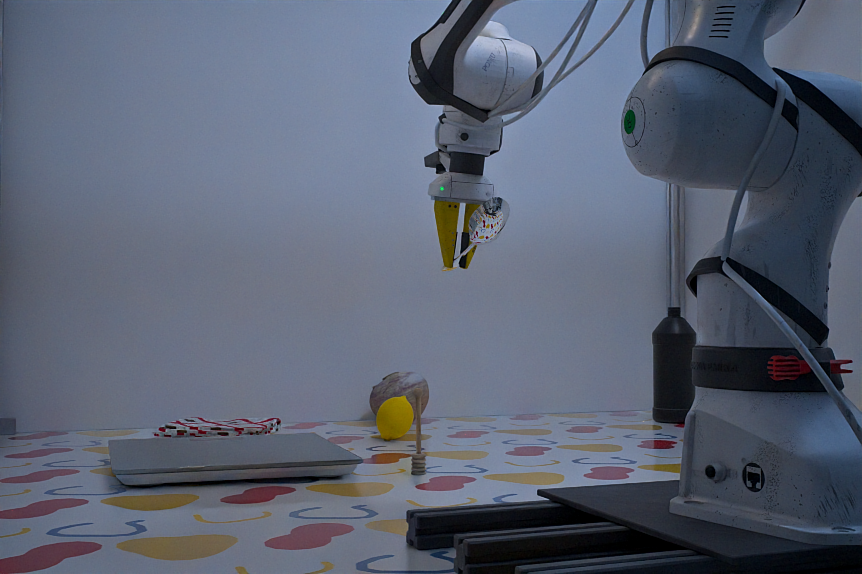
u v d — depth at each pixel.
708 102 0.828
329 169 1.959
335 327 1.954
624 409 2.189
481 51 1.322
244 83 1.902
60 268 1.772
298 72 1.941
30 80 1.763
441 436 1.707
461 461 1.411
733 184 0.873
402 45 2.022
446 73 1.302
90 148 1.796
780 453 0.790
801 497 0.772
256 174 1.906
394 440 1.650
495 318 2.081
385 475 1.284
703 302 0.884
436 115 2.045
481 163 1.460
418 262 2.022
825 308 0.860
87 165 1.794
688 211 2.214
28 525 0.970
